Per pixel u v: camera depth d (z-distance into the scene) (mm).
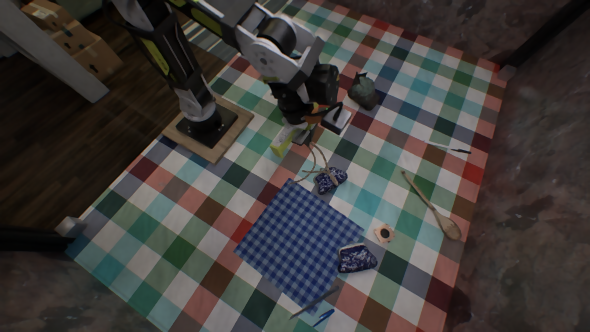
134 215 592
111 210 596
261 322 503
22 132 1648
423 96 769
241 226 586
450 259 563
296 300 520
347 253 545
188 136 673
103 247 559
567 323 308
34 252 488
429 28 853
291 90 358
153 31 364
